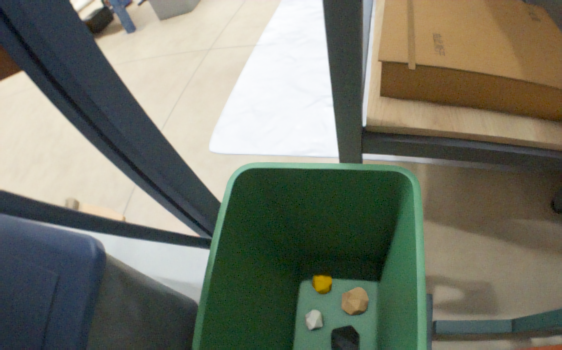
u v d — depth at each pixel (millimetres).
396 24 455
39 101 906
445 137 450
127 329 234
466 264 556
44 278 178
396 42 427
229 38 955
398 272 347
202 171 669
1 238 196
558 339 470
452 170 660
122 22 1022
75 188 655
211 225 317
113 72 148
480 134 432
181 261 440
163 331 299
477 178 650
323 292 521
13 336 147
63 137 763
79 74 121
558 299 512
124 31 1106
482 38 442
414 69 391
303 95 782
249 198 340
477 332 444
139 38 1040
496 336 487
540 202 618
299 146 696
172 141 719
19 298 166
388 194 345
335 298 525
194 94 808
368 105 459
